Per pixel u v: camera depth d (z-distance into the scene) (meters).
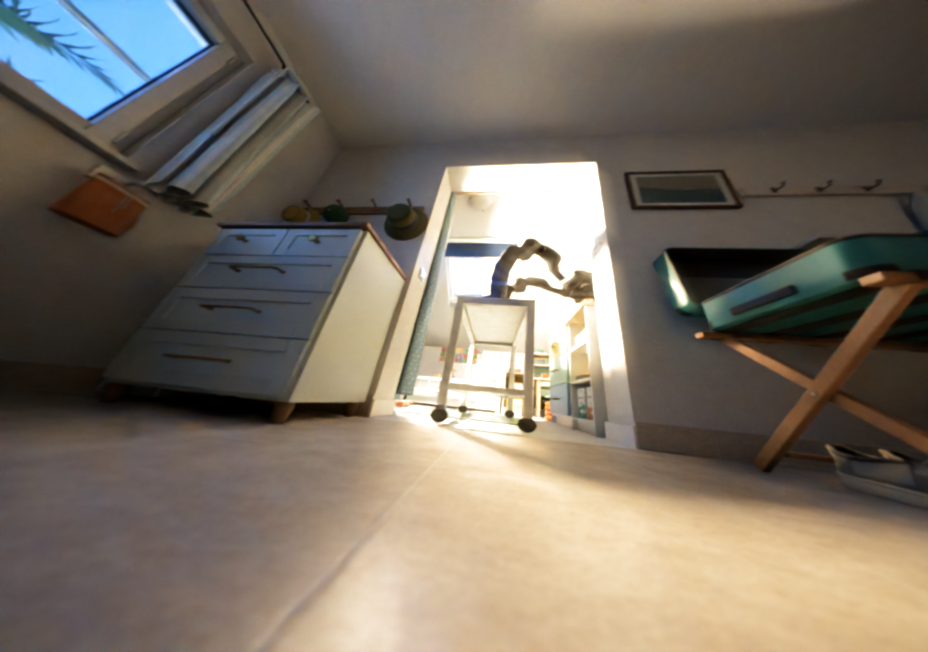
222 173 1.107
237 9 1.248
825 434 0.843
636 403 0.945
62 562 0.139
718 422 0.889
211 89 1.211
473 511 0.254
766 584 0.183
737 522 0.295
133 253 0.981
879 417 0.480
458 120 1.795
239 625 0.114
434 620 0.126
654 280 1.189
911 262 0.476
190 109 1.113
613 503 0.317
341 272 0.827
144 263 1.013
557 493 0.333
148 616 0.114
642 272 1.217
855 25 1.209
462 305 1.284
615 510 0.295
